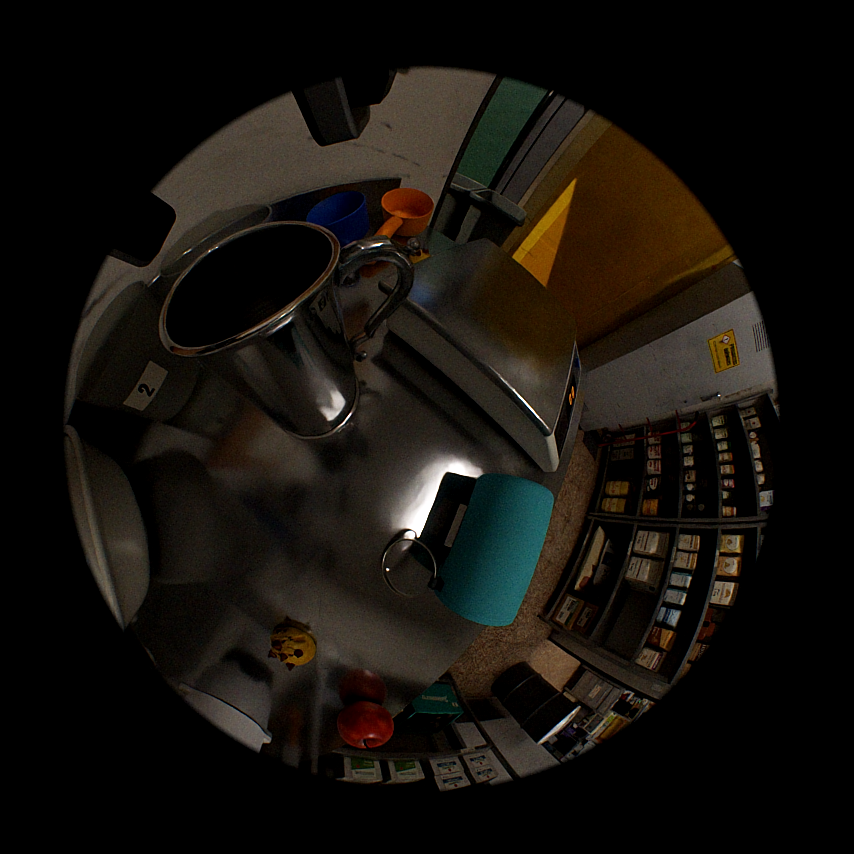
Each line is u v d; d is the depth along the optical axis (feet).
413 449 0.630
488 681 2.721
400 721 1.166
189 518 0.344
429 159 0.670
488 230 1.952
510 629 3.278
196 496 0.373
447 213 1.921
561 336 0.660
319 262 0.231
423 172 0.782
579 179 1.214
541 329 0.614
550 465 0.674
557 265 3.204
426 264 0.509
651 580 1.821
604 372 3.313
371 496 0.563
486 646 3.017
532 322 0.605
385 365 0.659
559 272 3.313
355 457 0.572
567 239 2.528
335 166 0.432
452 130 0.431
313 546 0.478
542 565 3.887
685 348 1.460
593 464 5.242
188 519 0.341
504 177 1.787
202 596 0.282
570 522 4.431
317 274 0.262
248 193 0.279
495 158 1.438
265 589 0.389
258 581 0.389
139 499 0.248
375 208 0.825
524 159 1.261
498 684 2.588
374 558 0.524
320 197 0.519
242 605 0.339
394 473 0.597
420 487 0.612
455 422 0.694
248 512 0.434
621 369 2.926
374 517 0.552
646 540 2.504
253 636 0.311
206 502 0.384
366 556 0.518
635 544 2.729
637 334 2.450
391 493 0.582
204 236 0.262
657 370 2.224
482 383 0.589
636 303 2.423
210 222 0.253
